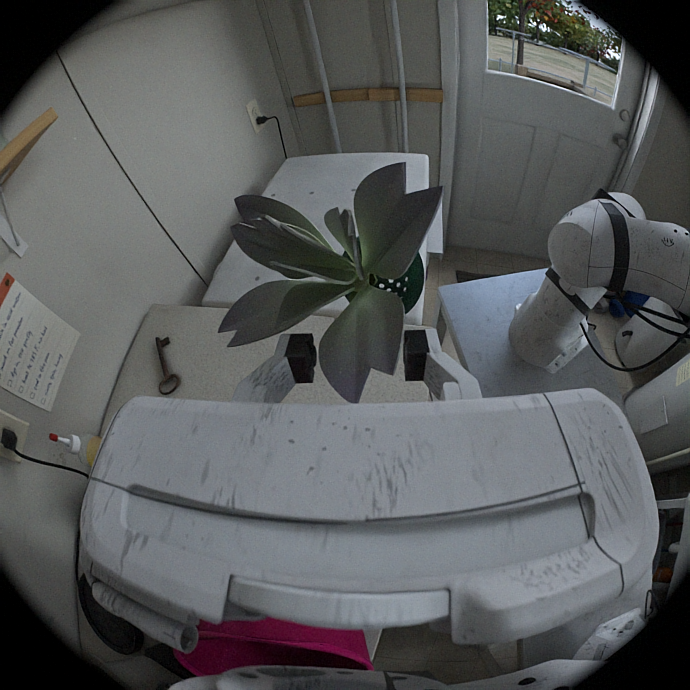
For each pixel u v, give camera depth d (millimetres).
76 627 219
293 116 1021
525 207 1260
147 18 250
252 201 179
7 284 234
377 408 91
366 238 163
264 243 174
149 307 582
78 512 362
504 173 1136
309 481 75
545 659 248
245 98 721
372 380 414
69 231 342
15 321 261
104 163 368
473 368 599
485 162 1120
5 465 219
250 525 68
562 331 470
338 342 156
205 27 419
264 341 472
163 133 484
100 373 459
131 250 501
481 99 847
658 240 200
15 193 205
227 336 489
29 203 241
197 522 68
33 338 301
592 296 380
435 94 796
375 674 54
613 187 893
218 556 61
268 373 118
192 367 471
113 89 302
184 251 660
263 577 55
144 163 466
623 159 745
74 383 395
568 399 82
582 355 561
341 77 835
